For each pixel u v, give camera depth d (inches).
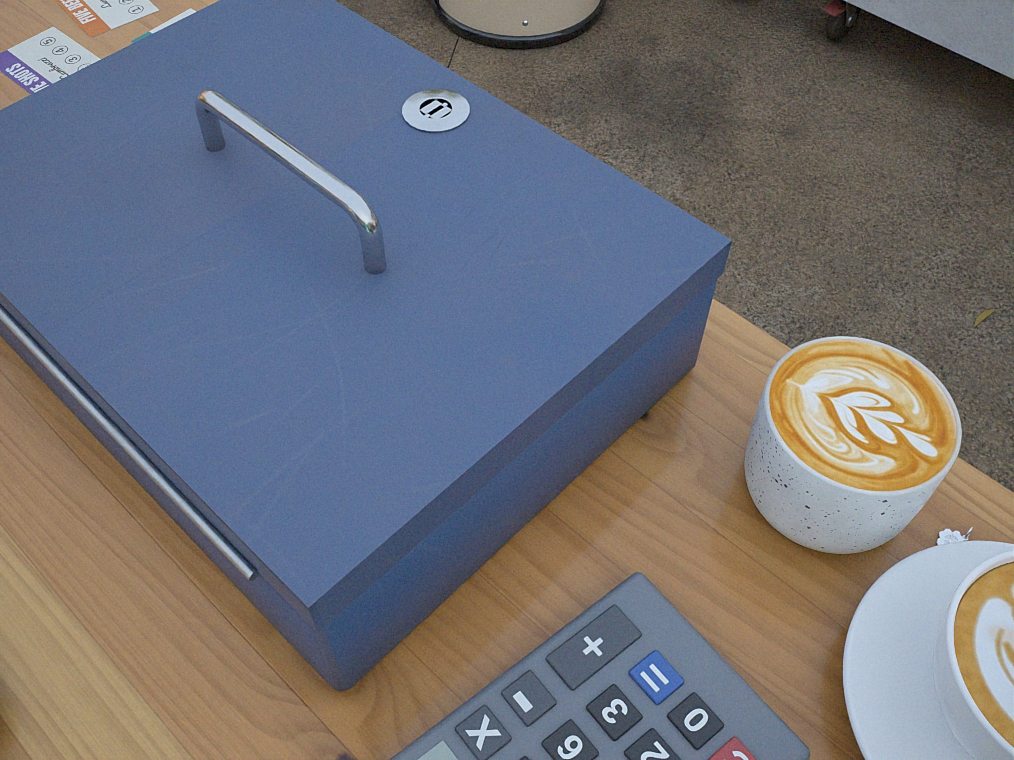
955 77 76.22
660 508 18.73
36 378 20.53
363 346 16.29
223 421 15.36
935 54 78.04
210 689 16.56
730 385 20.51
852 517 16.46
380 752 15.95
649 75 75.98
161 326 16.53
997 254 64.57
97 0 29.04
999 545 17.41
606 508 18.73
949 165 69.91
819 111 73.49
